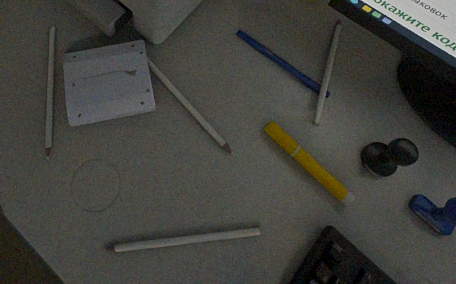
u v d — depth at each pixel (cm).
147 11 50.4
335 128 53.5
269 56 57.2
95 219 47.0
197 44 58.2
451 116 53.8
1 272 105.9
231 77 56.1
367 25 49.7
